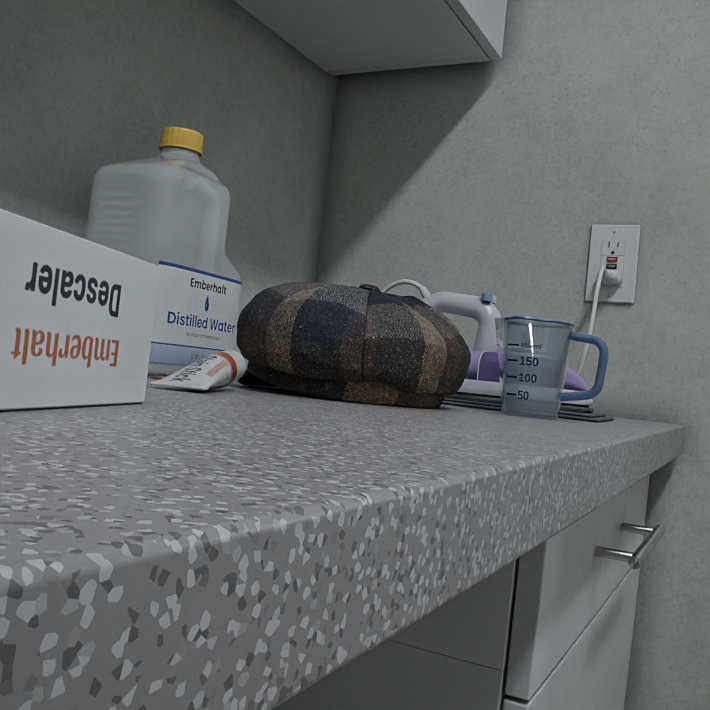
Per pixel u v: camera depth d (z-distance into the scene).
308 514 0.151
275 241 1.199
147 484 0.157
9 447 0.185
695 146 1.051
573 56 1.139
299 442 0.274
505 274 1.162
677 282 1.049
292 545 0.145
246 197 1.123
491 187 1.183
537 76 1.162
